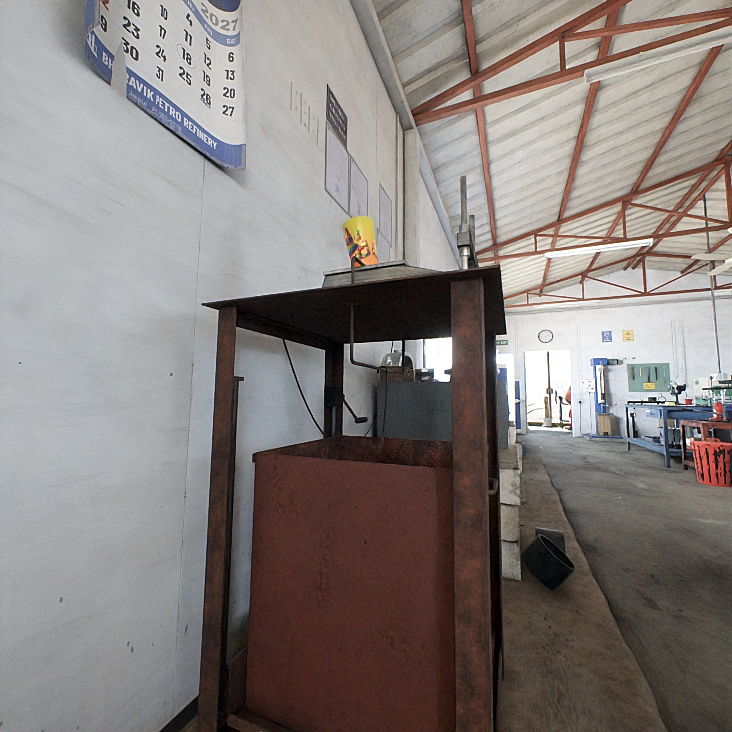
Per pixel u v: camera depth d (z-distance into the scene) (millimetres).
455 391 570
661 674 1091
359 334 1107
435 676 595
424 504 629
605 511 2693
